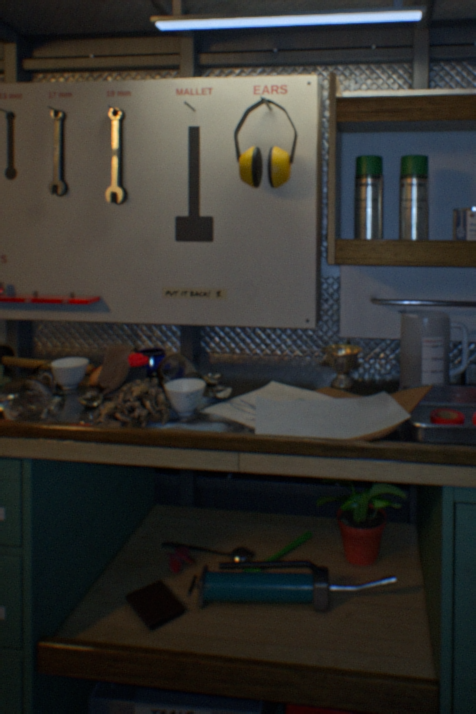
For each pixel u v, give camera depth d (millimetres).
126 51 1556
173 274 1349
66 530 1078
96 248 1373
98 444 928
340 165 1271
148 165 1351
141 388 1002
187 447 912
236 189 1325
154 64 1510
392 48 1428
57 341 1596
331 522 1423
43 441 940
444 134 1268
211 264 1336
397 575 1215
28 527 968
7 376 1302
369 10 1154
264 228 1318
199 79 1331
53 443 937
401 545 1326
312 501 1514
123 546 1315
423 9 1140
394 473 865
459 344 1450
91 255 1375
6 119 1397
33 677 977
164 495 1568
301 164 1303
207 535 1362
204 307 1341
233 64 1493
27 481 967
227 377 1305
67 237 1382
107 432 925
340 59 1445
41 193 1389
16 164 1396
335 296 1489
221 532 1376
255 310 1325
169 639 1028
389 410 1010
